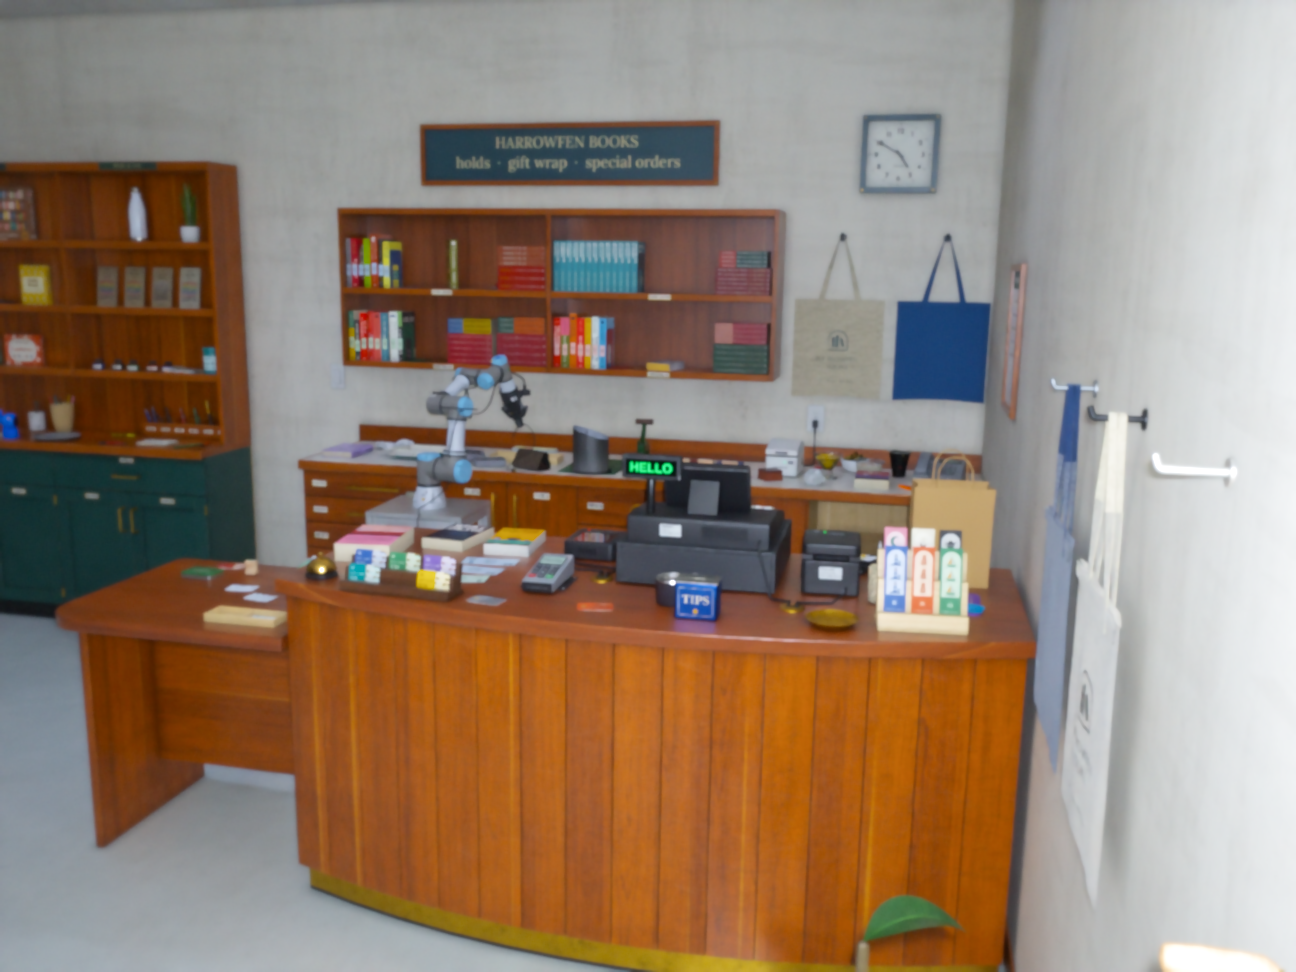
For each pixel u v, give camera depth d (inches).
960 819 101.68
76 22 206.41
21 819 137.61
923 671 98.85
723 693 100.39
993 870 102.91
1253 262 44.56
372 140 197.79
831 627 99.65
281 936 114.54
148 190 208.16
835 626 99.39
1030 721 103.84
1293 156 40.57
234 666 135.70
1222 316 48.49
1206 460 49.68
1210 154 52.04
